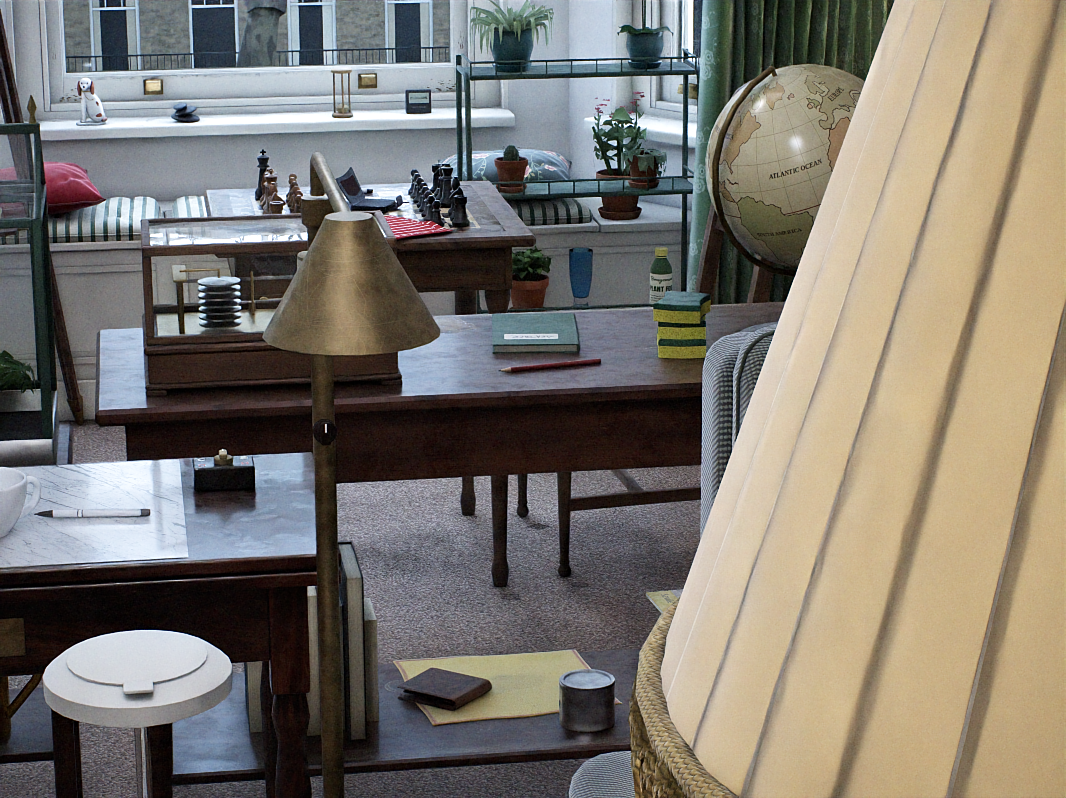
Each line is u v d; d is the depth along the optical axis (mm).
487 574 5114
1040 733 638
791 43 5759
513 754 3785
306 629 2967
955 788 655
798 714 701
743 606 743
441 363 3754
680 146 6477
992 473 660
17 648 2919
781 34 5795
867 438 699
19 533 2986
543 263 5992
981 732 651
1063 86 659
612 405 3655
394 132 6696
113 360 3781
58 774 3696
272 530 2996
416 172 5225
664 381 3648
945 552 666
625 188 6118
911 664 669
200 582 2898
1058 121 658
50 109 6604
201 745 3816
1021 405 657
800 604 714
